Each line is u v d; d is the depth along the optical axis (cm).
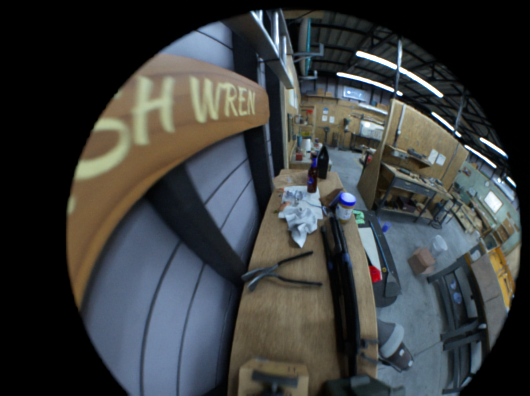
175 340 15.9
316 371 22.6
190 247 25.1
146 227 13.6
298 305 35.4
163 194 12.4
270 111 66.3
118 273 7.2
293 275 41.6
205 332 27.5
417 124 92.7
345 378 19.5
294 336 29.6
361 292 36.7
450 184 142.3
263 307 35.0
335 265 41.2
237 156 44.5
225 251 28.7
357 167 350.1
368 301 34.5
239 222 54.9
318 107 371.7
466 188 223.6
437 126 74.8
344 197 48.2
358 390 11.7
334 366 23.1
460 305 64.6
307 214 57.2
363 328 29.3
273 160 100.9
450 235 171.9
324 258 45.3
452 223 200.1
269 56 15.5
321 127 416.2
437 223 197.0
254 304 35.4
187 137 10.7
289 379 14.1
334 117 399.0
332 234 52.0
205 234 21.1
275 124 75.0
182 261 23.5
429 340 69.1
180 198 14.1
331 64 167.8
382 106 282.7
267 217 58.9
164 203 13.8
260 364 20.8
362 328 29.4
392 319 100.8
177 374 11.6
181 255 23.2
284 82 46.3
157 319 13.2
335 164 352.8
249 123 27.3
